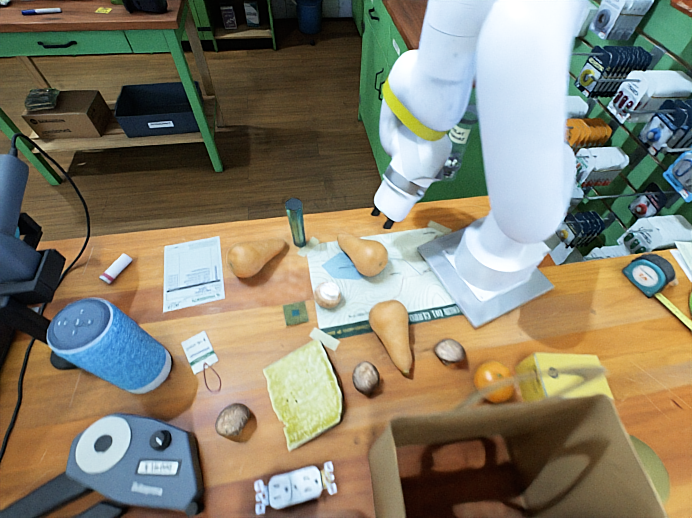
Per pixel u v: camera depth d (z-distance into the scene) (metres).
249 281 0.653
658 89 0.833
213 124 2.009
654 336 0.634
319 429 0.500
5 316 0.428
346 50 3.052
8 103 2.363
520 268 0.599
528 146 0.339
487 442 0.519
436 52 0.414
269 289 0.645
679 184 0.775
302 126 2.398
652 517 0.282
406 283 0.669
